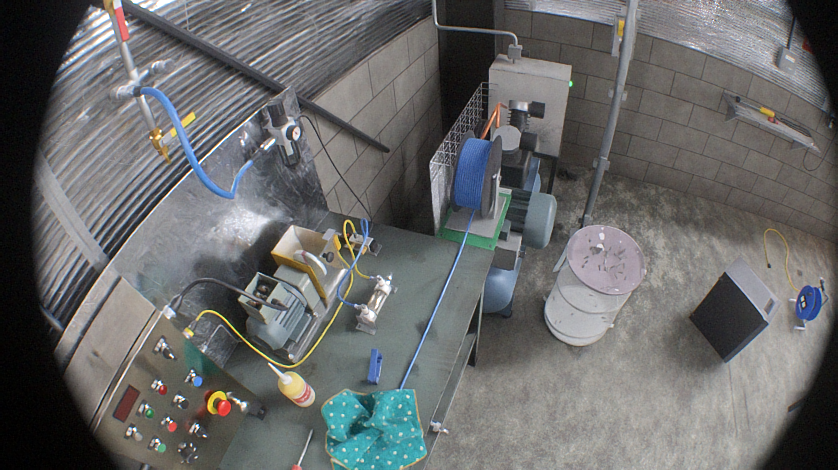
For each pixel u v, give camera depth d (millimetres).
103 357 404
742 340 1365
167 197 649
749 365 1455
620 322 1823
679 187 2534
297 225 1167
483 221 1262
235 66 808
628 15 1256
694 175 2401
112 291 518
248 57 879
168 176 725
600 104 2376
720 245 2129
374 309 994
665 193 2543
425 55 2072
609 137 1712
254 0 813
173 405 504
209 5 675
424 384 876
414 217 2477
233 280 911
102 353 409
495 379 1669
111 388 368
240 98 902
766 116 1676
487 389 1634
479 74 2394
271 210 1025
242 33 823
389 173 2001
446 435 1477
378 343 964
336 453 711
